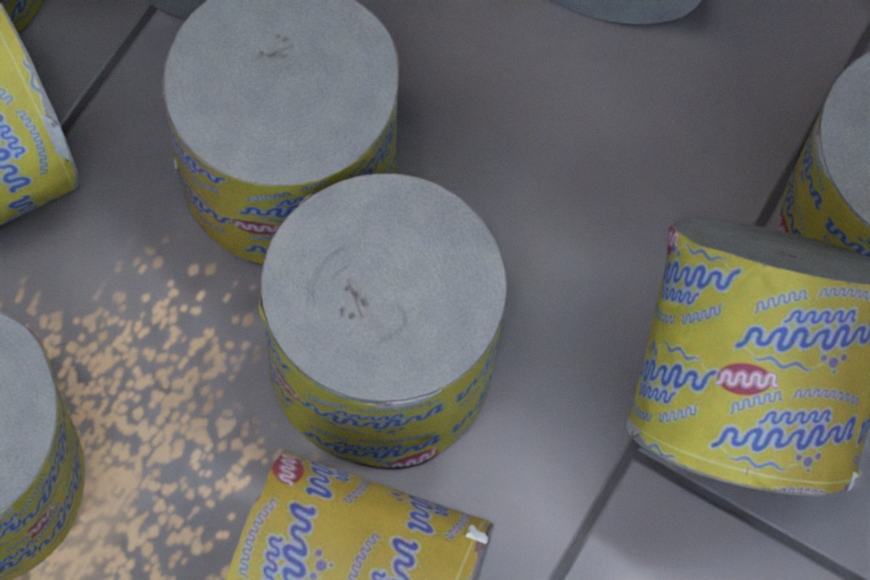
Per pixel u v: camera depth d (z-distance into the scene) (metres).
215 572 0.875
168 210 0.936
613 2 0.961
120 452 0.891
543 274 0.931
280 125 0.853
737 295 0.801
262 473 0.892
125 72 0.962
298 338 0.817
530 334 0.920
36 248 0.927
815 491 0.817
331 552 0.775
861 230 0.857
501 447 0.900
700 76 0.972
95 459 0.889
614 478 0.897
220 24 0.869
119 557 0.873
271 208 0.864
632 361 0.917
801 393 0.802
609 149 0.956
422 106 0.960
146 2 0.976
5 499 0.788
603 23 0.980
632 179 0.950
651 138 0.959
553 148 0.955
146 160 0.945
